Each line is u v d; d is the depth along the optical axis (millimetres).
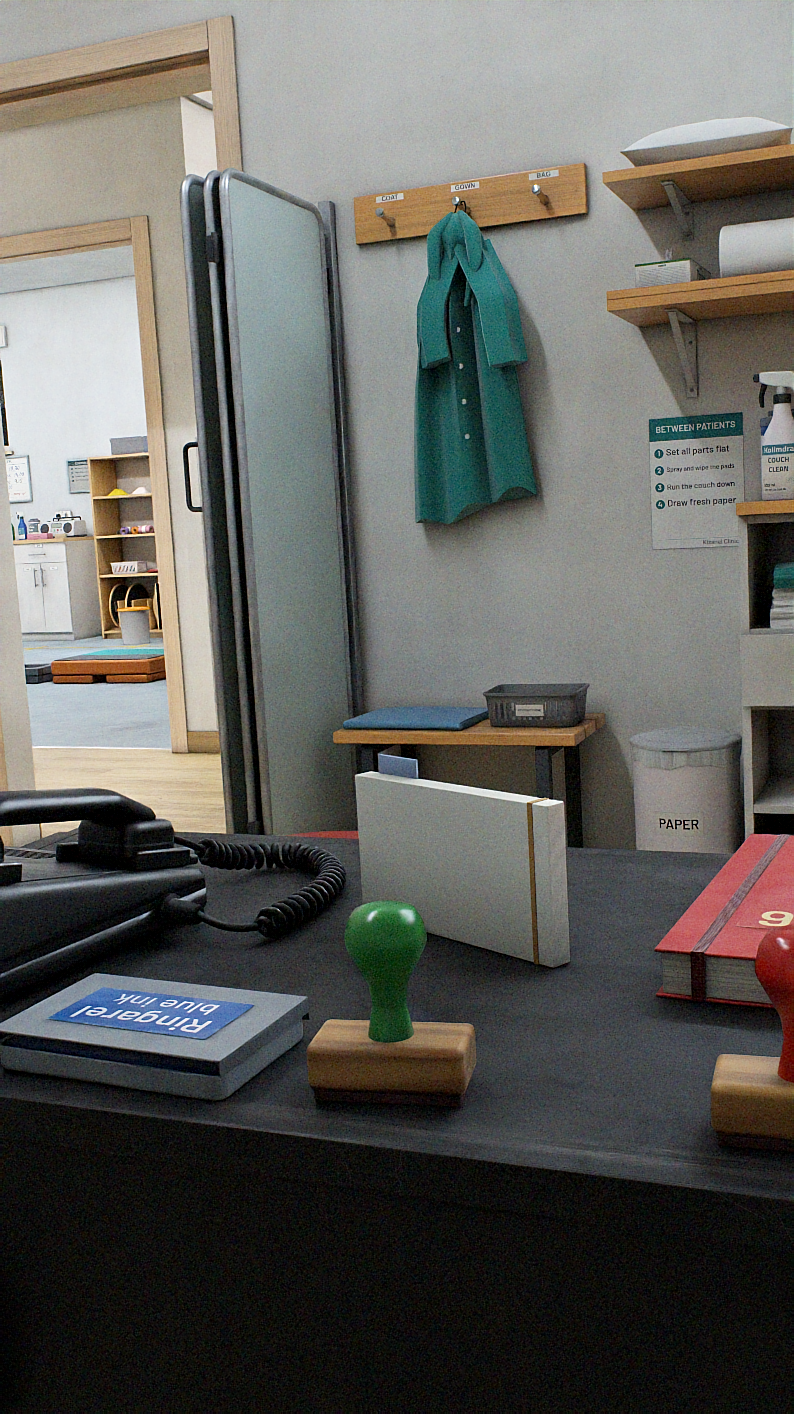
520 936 650
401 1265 480
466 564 3320
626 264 3078
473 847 667
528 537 3253
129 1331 530
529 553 3258
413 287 3270
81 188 5513
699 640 3138
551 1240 457
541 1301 461
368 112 3249
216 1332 514
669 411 3089
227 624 3028
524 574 3270
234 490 2927
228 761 3019
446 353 3092
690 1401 447
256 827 2991
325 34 3260
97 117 5441
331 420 3321
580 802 3259
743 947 586
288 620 3102
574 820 3249
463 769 3400
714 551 3097
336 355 3335
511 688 3218
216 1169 503
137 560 12120
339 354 3340
